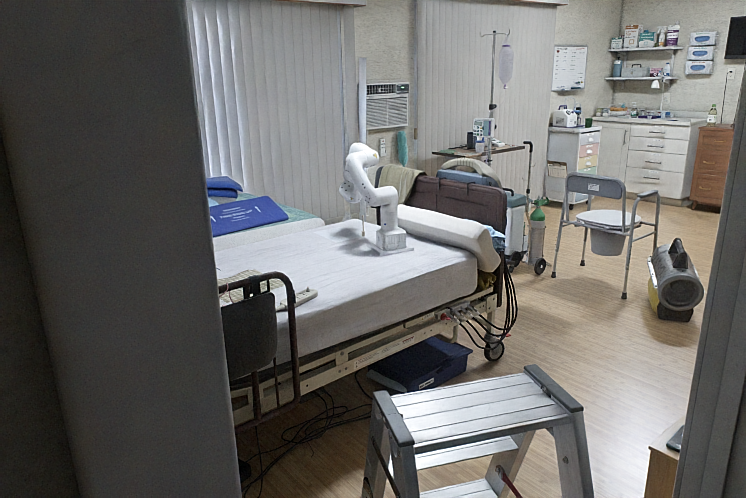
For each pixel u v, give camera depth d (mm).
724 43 5717
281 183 4047
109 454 204
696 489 1064
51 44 165
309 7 3881
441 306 2546
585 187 3718
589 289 3873
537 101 5733
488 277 2697
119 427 204
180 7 186
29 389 196
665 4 6071
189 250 206
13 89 162
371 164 2609
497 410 1249
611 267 4281
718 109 5883
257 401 1890
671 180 5958
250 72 3715
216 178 3498
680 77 6105
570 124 5869
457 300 2607
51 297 181
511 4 5161
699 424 1034
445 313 2511
